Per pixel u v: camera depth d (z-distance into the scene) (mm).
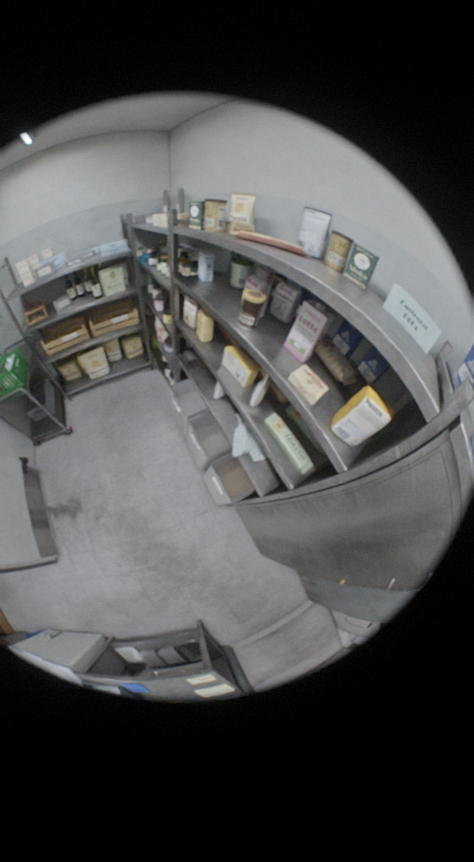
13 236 766
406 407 326
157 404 2160
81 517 1427
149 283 1638
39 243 988
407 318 199
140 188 960
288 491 592
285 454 647
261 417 742
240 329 609
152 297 1672
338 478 352
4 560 517
